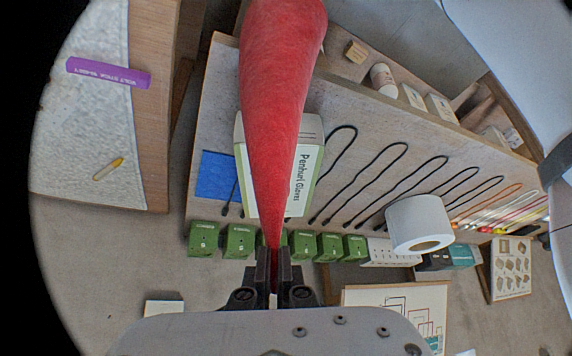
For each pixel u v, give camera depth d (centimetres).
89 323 49.3
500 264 117.6
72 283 51.3
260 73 19.0
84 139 42.0
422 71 42.2
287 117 18.1
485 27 15.2
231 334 7.3
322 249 74.8
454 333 97.0
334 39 95.7
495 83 110.3
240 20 85.3
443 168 53.9
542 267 160.5
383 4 32.3
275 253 15.4
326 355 6.9
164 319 7.5
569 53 9.6
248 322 7.9
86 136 41.5
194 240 58.9
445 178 57.7
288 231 74.3
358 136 42.3
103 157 46.8
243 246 63.7
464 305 107.4
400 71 111.1
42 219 53.3
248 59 20.4
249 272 14.1
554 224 11.4
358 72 109.6
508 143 156.6
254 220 65.4
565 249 10.2
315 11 22.5
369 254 83.4
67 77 31.1
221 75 30.0
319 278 83.3
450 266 97.3
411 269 99.8
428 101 122.4
